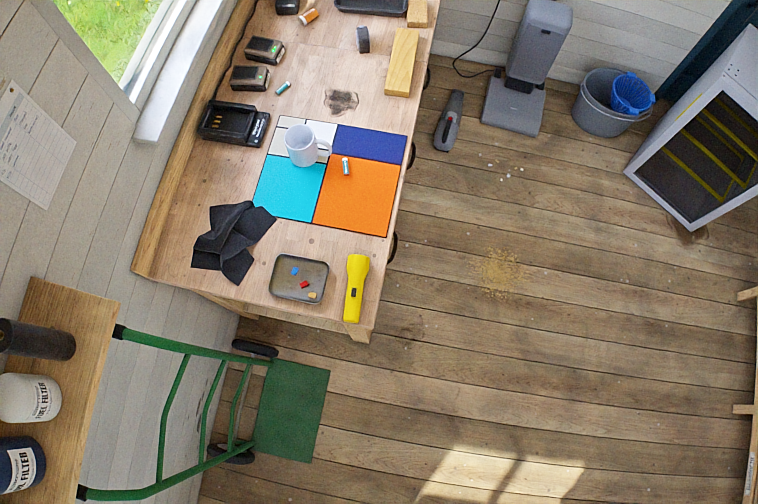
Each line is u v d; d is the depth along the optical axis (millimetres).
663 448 1829
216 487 1789
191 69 1046
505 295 2040
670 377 1924
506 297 2038
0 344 536
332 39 1357
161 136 987
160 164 1129
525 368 1946
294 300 1124
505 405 1900
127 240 1044
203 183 1215
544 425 1873
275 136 1253
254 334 1985
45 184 730
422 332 1993
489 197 2177
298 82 1309
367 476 1814
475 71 2391
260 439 1847
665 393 1903
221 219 1162
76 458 641
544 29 1761
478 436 1863
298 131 1185
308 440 1850
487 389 1921
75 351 692
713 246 2112
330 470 1820
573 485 1794
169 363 1377
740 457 1798
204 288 1131
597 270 2074
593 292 2044
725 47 1849
